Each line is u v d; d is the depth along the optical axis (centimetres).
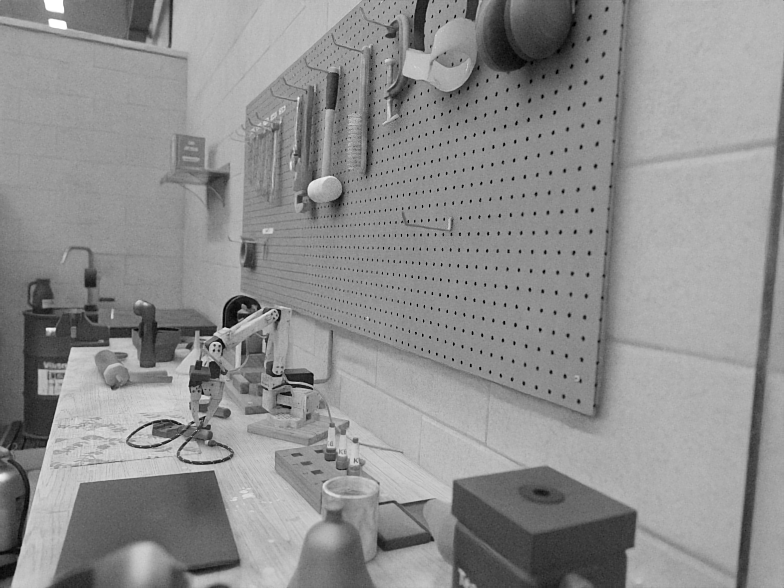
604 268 67.0
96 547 71.2
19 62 362.3
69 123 377.0
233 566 71.0
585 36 69.8
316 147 155.8
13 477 223.3
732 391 55.6
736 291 55.4
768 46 53.0
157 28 592.7
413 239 107.2
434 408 104.6
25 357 343.5
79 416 128.5
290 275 175.4
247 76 240.7
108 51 383.6
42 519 80.5
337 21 149.9
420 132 105.4
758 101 53.8
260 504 88.6
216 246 299.1
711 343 57.6
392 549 76.6
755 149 54.2
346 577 62.3
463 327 92.3
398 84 108.8
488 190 86.8
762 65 53.5
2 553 221.1
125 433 117.9
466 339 91.5
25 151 367.5
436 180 100.2
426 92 103.6
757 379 51.8
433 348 100.4
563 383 72.4
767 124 53.0
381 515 83.7
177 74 403.6
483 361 87.4
